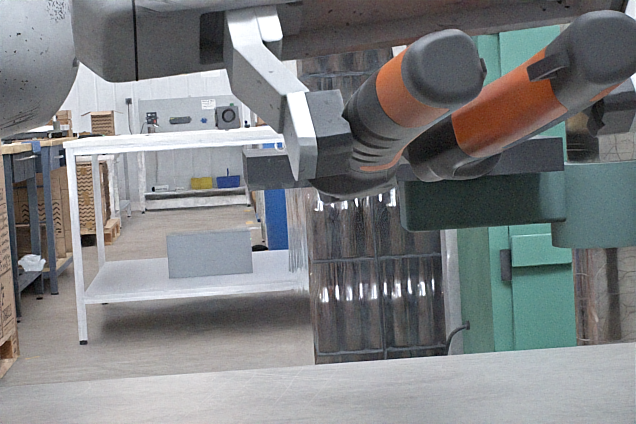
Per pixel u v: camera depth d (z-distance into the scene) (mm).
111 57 458
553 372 532
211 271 7962
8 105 811
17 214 10351
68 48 823
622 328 1610
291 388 533
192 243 7949
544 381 517
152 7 446
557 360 556
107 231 13471
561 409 469
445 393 506
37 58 804
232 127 8682
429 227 1600
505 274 3283
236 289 7555
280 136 7525
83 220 13577
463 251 3658
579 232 1598
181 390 542
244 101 461
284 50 475
